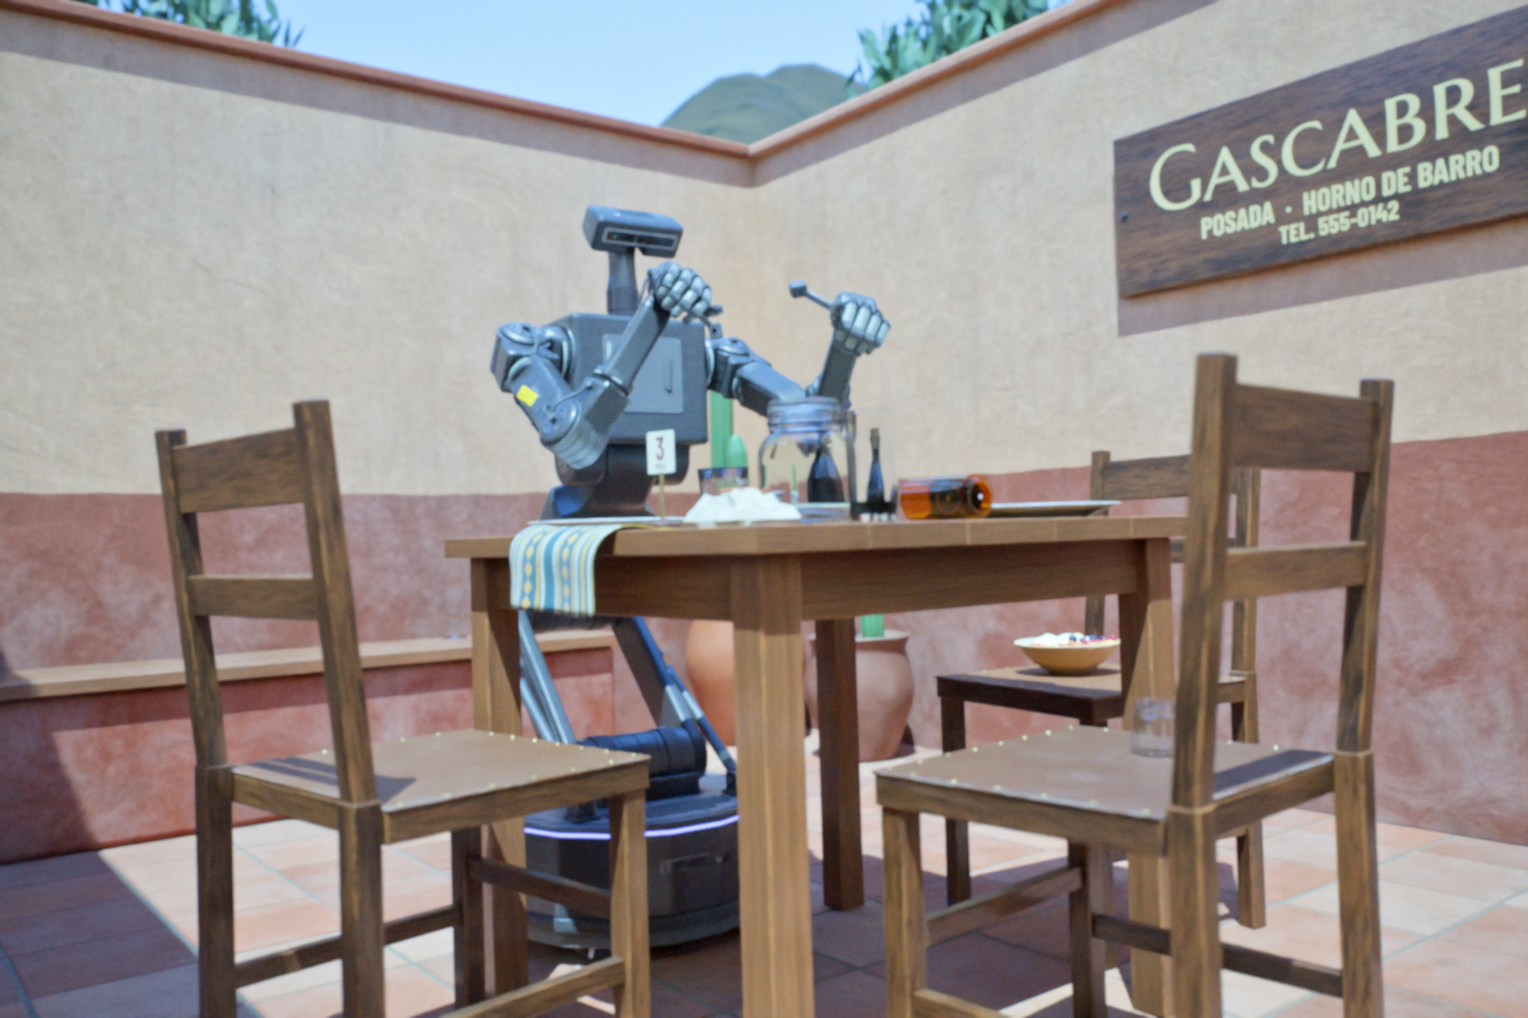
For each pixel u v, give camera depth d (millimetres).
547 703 2347
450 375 4135
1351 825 1434
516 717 1997
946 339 4118
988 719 3985
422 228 4094
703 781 2468
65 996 2075
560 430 1943
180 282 3630
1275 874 2570
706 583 1515
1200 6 3354
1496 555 2775
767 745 1395
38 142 3420
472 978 1843
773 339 4861
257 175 3776
